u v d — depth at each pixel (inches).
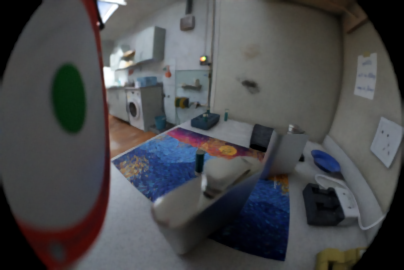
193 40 64.97
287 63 12.20
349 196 3.00
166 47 76.82
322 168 7.35
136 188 6.29
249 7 10.92
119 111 103.50
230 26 13.94
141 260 2.63
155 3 53.37
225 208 3.26
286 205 5.21
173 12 61.42
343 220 2.17
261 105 16.59
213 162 2.91
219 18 14.09
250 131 15.55
